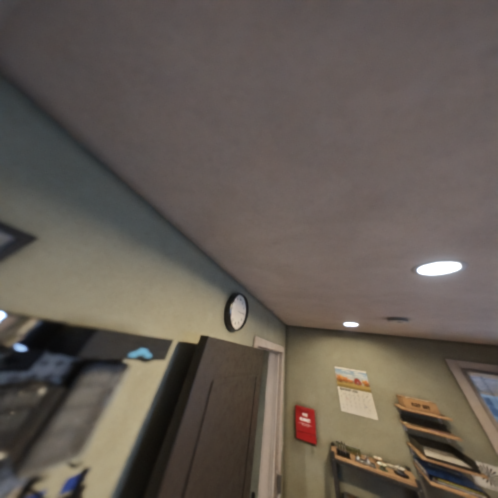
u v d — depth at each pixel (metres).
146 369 0.512
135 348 0.359
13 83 0.342
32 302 0.328
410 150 0.341
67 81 0.326
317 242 0.645
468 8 0.205
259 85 0.291
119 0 0.237
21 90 0.351
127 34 0.263
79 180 0.423
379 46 0.238
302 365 1.974
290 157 0.388
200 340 0.621
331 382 1.790
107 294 0.445
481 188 0.384
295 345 2.144
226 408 0.693
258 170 0.427
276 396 1.656
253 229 0.634
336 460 1.299
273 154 0.387
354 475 1.355
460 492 1.031
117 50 0.280
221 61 0.273
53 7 0.251
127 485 0.429
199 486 0.509
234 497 0.689
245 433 0.838
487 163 0.341
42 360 0.315
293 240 0.656
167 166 0.456
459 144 0.321
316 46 0.246
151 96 0.327
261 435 1.678
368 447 1.428
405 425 1.354
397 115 0.298
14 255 0.316
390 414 1.515
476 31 0.217
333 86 0.279
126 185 0.532
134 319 0.499
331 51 0.248
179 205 0.581
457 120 0.292
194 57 0.274
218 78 0.291
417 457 1.323
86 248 0.417
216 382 0.636
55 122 0.396
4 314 0.254
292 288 1.103
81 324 0.390
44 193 0.363
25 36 0.282
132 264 0.516
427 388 1.553
